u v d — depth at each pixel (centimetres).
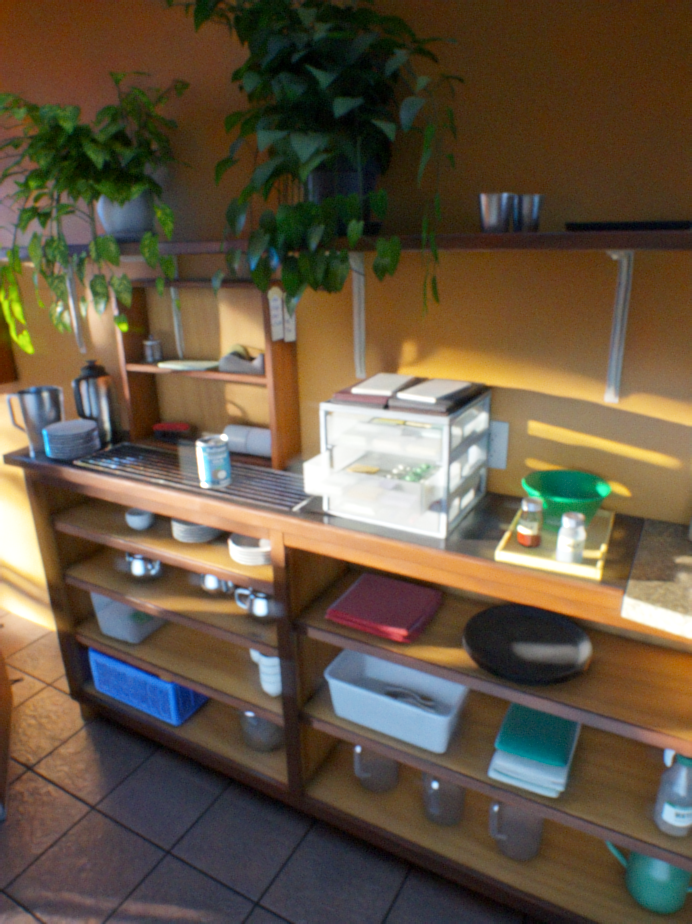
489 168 130.9
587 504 123.6
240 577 159.5
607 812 133.1
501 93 125.4
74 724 219.9
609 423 134.7
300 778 169.8
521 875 148.1
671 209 117.3
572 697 127.2
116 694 208.8
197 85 158.6
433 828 161.1
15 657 256.6
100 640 203.1
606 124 118.2
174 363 179.9
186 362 180.9
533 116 123.9
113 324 199.1
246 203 125.2
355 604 154.9
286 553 147.5
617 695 127.3
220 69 154.1
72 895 160.5
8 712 216.1
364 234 132.3
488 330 141.5
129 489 163.9
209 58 154.6
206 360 183.6
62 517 195.4
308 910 156.2
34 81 185.0
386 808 167.3
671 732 117.2
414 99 104.7
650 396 129.1
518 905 144.5
